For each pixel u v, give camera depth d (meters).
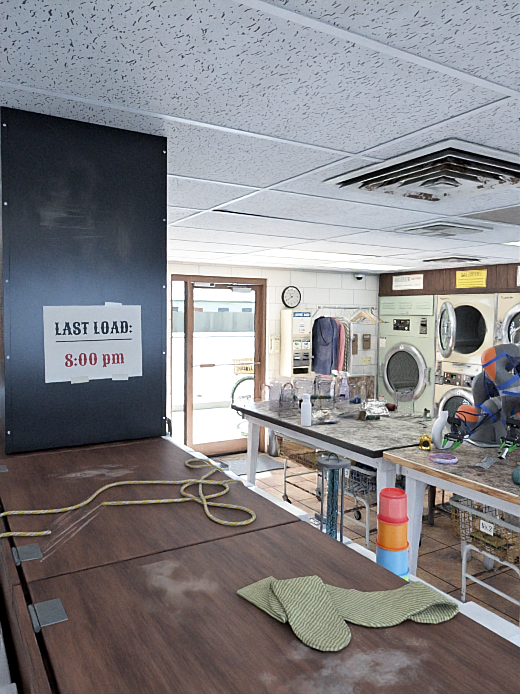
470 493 2.791
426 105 1.408
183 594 0.773
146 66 1.198
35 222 1.500
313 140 1.706
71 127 1.535
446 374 6.362
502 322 5.666
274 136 1.671
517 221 3.157
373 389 7.256
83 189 1.561
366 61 1.166
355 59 1.157
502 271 5.705
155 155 1.664
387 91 1.321
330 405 4.724
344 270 6.876
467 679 0.600
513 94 1.321
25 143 1.477
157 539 0.958
